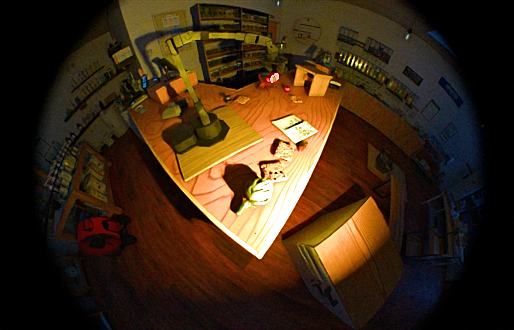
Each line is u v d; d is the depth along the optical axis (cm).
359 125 242.5
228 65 190.8
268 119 64.6
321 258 46.9
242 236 35.2
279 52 285.8
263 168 46.0
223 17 93.9
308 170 48.3
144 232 107.8
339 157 180.4
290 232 123.1
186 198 137.6
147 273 81.1
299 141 56.6
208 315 68.5
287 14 160.1
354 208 68.1
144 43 58.1
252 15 130.3
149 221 116.5
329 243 50.5
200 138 51.7
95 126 138.1
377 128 241.3
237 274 98.6
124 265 75.6
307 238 74.4
